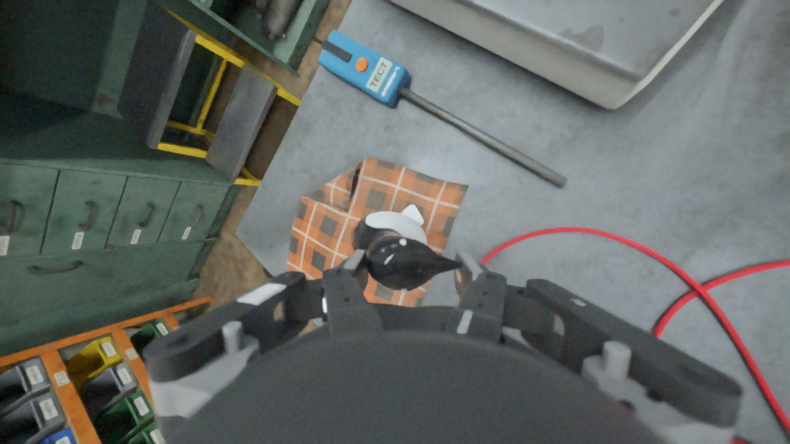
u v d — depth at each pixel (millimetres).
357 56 271
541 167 215
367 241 185
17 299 1058
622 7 150
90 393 1193
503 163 238
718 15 180
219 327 71
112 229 1163
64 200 970
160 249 1414
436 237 265
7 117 933
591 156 212
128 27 1182
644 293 203
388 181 284
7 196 852
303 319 109
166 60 1066
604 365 64
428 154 266
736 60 177
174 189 1261
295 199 339
